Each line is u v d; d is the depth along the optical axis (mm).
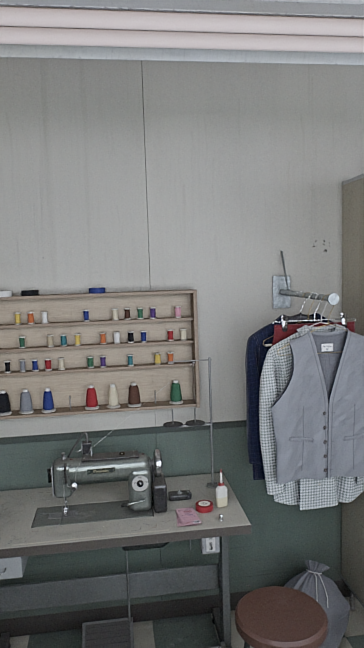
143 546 2377
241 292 2583
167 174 2474
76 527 2134
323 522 2776
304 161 2557
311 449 2094
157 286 2523
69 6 1198
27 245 2421
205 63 2444
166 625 2657
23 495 2455
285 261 2597
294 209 2575
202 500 2289
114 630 2377
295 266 2607
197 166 2489
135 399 2476
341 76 2538
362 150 2591
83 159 2415
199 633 2592
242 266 2570
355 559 2634
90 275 2474
